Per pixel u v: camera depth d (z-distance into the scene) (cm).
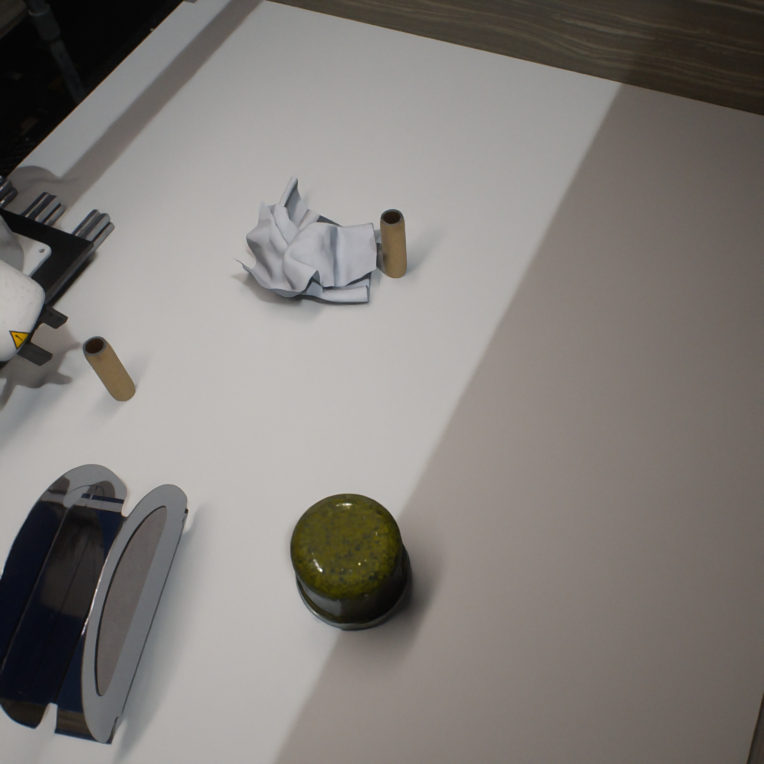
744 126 80.9
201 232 78.8
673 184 77.3
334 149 83.8
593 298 70.7
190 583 59.4
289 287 73.2
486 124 84.0
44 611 52.1
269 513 61.9
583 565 57.8
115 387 66.5
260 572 59.4
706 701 52.3
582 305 70.4
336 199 79.8
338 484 62.8
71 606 55.3
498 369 67.4
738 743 50.8
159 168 84.3
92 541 57.2
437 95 87.2
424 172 80.9
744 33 76.0
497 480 61.9
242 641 56.8
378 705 53.7
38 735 54.4
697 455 61.8
